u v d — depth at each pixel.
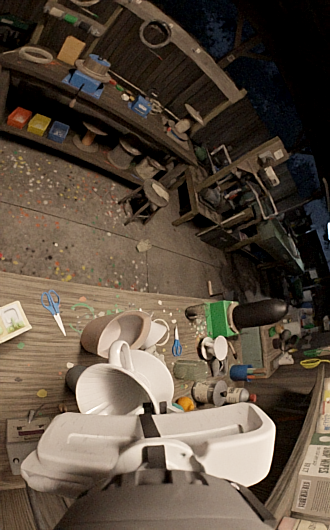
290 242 4.052
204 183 2.098
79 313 0.546
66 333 0.501
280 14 0.867
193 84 2.243
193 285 2.387
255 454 0.085
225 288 2.944
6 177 1.161
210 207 2.292
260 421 0.110
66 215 1.484
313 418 0.318
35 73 0.676
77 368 0.445
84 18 0.592
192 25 1.837
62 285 0.534
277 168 4.810
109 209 1.821
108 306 0.621
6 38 0.997
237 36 1.381
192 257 2.546
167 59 2.190
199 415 0.144
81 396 0.204
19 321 0.350
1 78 0.624
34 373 0.403
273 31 1.278
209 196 2.107
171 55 2.113
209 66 1.062
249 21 1.103
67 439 0.104
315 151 3.280
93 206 1.699
